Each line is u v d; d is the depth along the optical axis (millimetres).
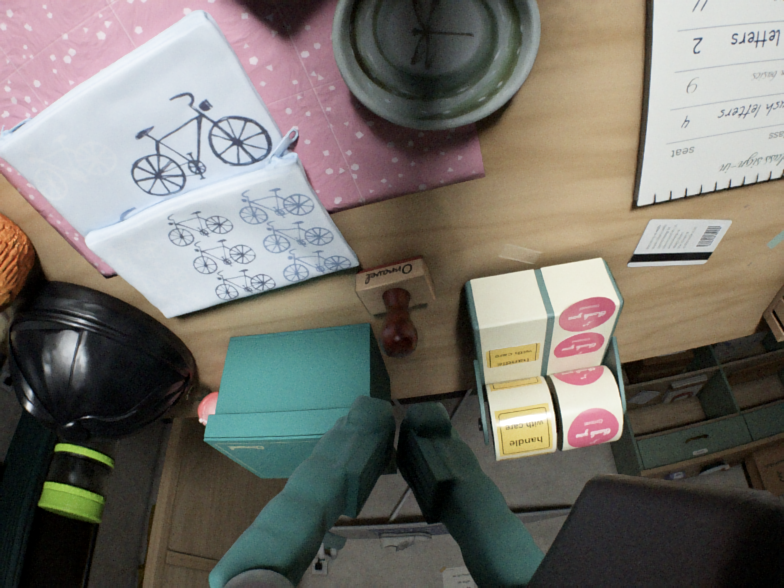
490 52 191
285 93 216
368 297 322
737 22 164
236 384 367
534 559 101
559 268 317
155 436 2660
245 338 398
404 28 183
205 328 391
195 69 191
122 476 2269
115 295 349
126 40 183
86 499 386
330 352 372
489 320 306
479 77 201
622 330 411
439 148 247
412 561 1918
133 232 268
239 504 1631
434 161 254
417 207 283
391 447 162
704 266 333
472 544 112
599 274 306
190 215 262
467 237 306
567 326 305
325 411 333
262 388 360
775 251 317
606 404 310
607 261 327
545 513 1632
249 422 336
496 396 339
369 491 145
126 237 271
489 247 314
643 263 328
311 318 380
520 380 353
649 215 288
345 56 181
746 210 280
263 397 354
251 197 249
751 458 1562
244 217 266
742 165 237
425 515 136
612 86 211
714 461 1565
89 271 323
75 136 209
